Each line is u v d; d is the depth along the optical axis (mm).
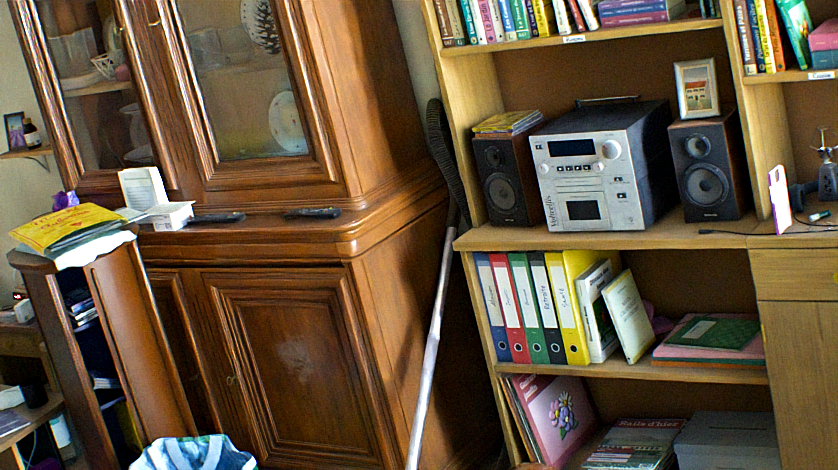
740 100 2949
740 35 2914
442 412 3811
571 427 3718
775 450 3244
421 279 3738
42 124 4825
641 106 3272
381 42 3660
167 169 3933
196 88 3755
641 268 3567
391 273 3626
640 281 3584
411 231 3702
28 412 4060
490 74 3567
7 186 5098
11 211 5145
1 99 4912
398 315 3649
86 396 3703
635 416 3768
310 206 3652
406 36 3739
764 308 2999
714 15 2928
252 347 3882
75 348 3657
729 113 3070
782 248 2921
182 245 3862
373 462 3766
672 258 3499
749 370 3151
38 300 3780
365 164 3596
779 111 3122
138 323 3747
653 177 3202
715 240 3004
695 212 3122
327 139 3540
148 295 3770
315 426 3858
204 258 3835
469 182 3478
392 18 3701
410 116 3764
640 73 3343
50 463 4111
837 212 2972
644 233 3153
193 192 3921
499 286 3463
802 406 3038
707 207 3094
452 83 3422
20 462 3953
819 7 3009
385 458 3714
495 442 3988
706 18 2942
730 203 3071
